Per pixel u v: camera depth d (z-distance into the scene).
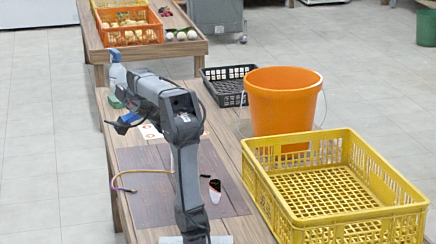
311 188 2.163
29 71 5.665
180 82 3.142
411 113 4.654
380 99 4.905
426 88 5.088
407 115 4.624
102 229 3.384
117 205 3.202
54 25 7.005
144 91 1.792
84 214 3.522
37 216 3.514
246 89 2.336
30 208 3.591
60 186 3.807
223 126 2.666
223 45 6.220
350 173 2.251
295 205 2.068
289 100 2.272
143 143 2.538
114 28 4.223
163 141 2.549
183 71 5.575
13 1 6.677
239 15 6.109
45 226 3.423
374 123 4.512
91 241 3.287
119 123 1.921
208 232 1.768
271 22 6.918
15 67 5.771
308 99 2.299
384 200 2.053
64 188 3.784
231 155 2.428
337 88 5.131
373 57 5.798
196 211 1.770
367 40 6.261
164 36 4.558
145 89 1.783
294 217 1.742
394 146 4.182
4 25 6.752
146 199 2.149
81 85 5.322
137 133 2.623
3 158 4.153
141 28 4.269
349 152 2.269
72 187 3.793
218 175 2.287
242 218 2.033
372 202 2.090
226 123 2.693
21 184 3.839
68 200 3.660
